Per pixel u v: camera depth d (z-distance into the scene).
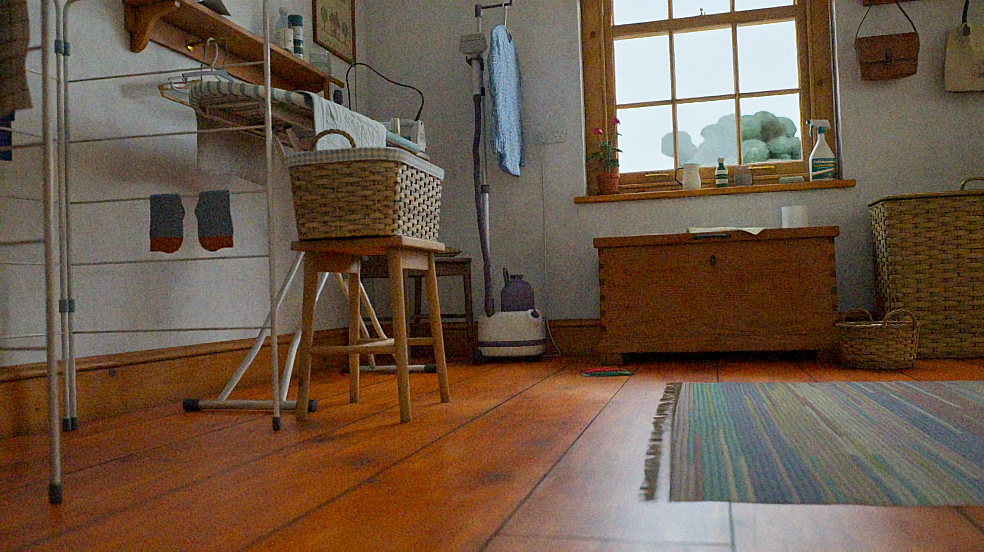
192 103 2.105
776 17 3.530
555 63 3.677
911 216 2.908
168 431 1.845
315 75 3.068
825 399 1.963
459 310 3.786
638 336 3.085
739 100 3.574
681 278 3.045
